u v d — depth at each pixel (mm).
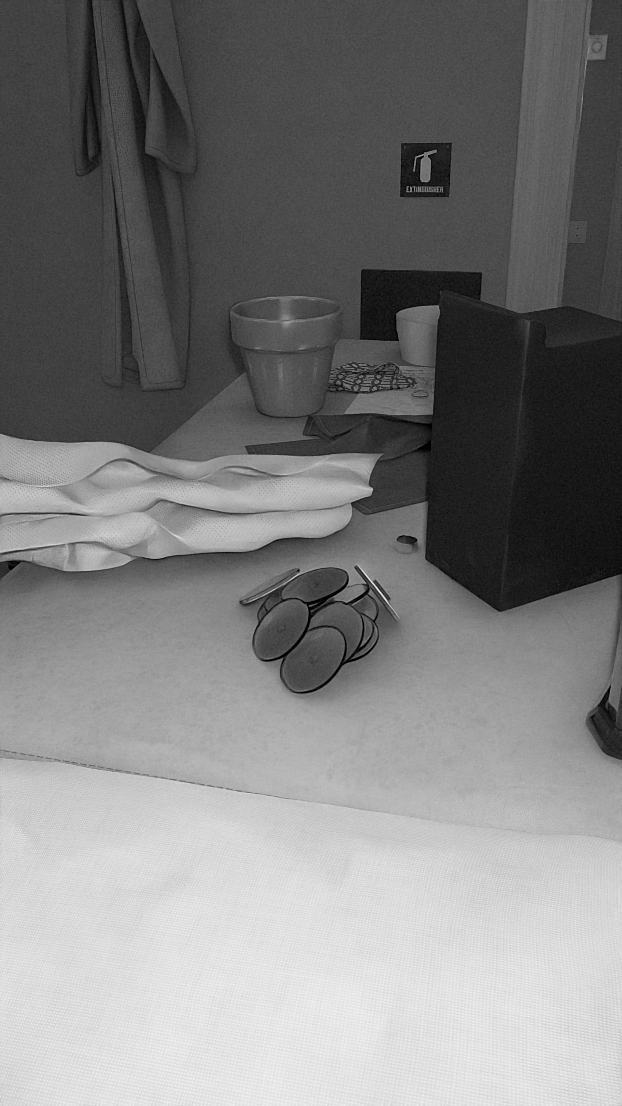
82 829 423
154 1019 338
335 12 1783
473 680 663
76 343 2239
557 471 711
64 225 2116
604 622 730
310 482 827
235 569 824
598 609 748
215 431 1164
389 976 354
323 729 624
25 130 2043
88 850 410
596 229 3580
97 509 807
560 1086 322
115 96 1807
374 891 393
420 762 594
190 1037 333
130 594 788
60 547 814
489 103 1782
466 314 697
